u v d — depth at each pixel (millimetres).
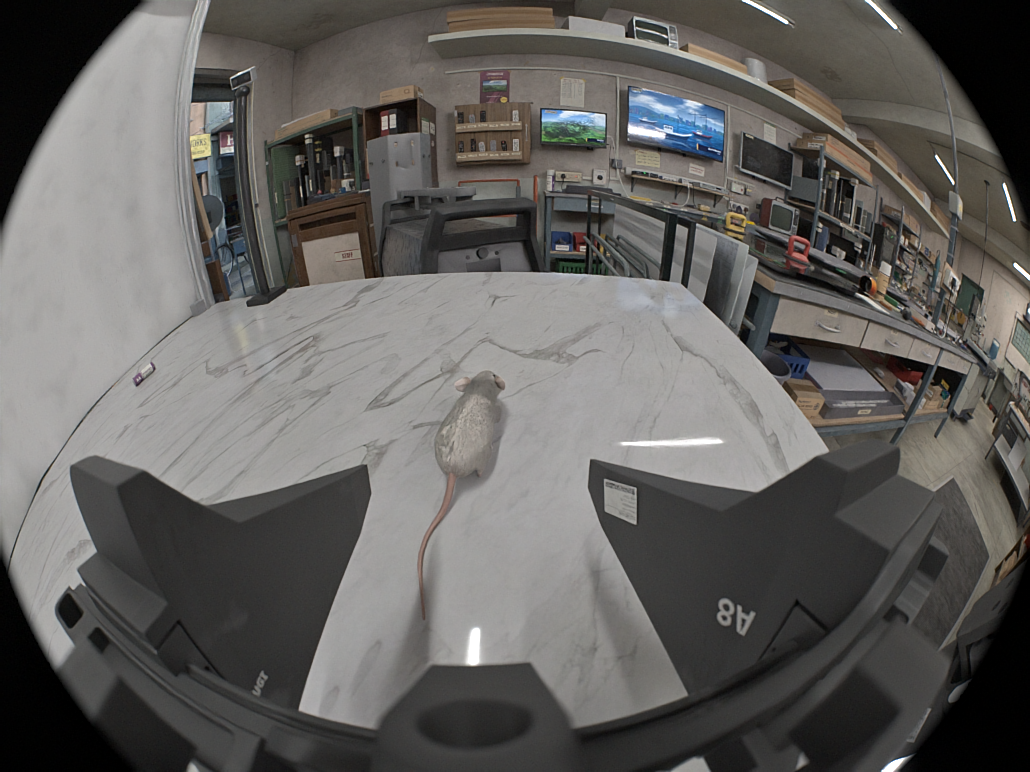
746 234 1112
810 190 1924
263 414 221
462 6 1494
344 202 1347
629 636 107
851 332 673
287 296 470
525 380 256
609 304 387
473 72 1988
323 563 63
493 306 377
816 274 633
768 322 691
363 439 203
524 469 186
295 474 175
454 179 2633
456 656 102
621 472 83
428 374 264
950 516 505
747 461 181
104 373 242
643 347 301
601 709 82
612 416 222
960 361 614
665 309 382
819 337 700
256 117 1584
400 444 201
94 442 158
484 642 108
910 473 874
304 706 70
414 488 174
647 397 238
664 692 83
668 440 201
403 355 290
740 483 168
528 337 314
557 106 2189
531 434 209
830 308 643
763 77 1370
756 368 274
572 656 102
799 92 1281
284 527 52
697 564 52
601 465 93
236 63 967
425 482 177
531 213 693
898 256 1993
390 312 373
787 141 1960
